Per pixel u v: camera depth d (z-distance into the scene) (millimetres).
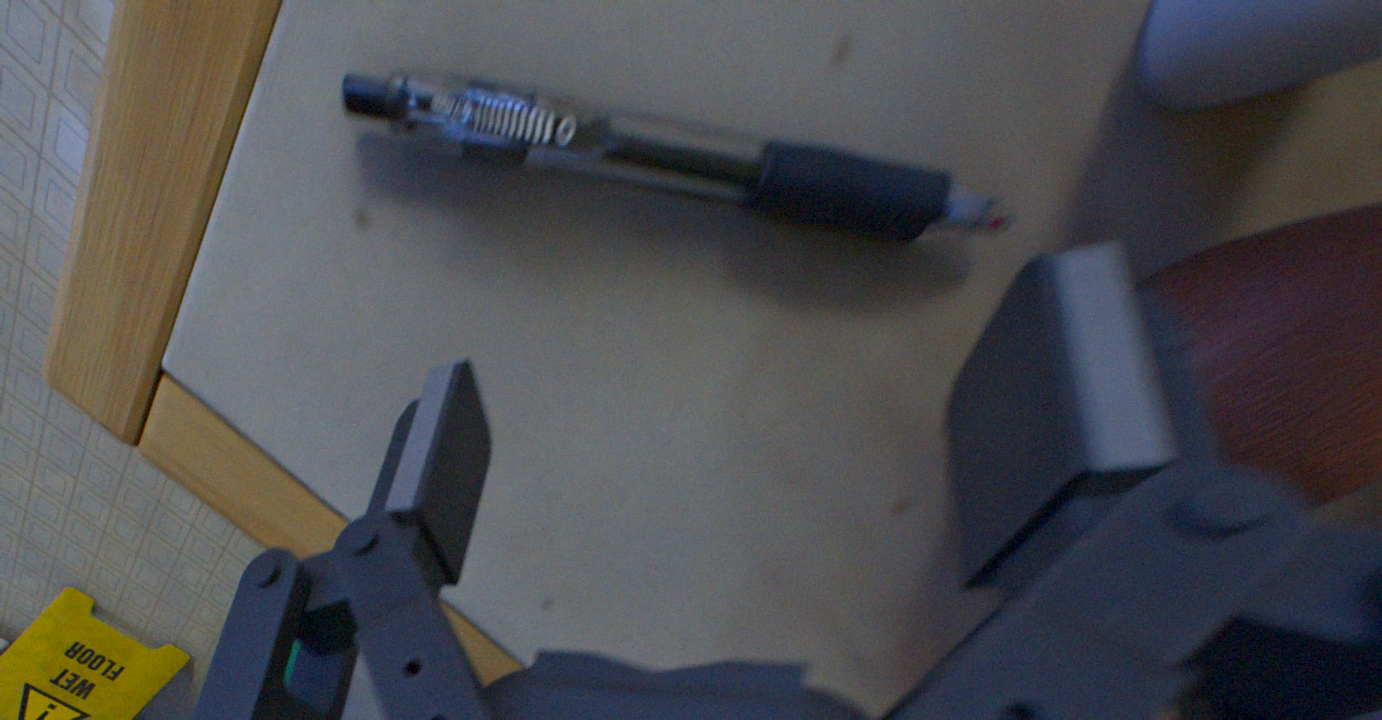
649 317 127
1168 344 59
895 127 104
